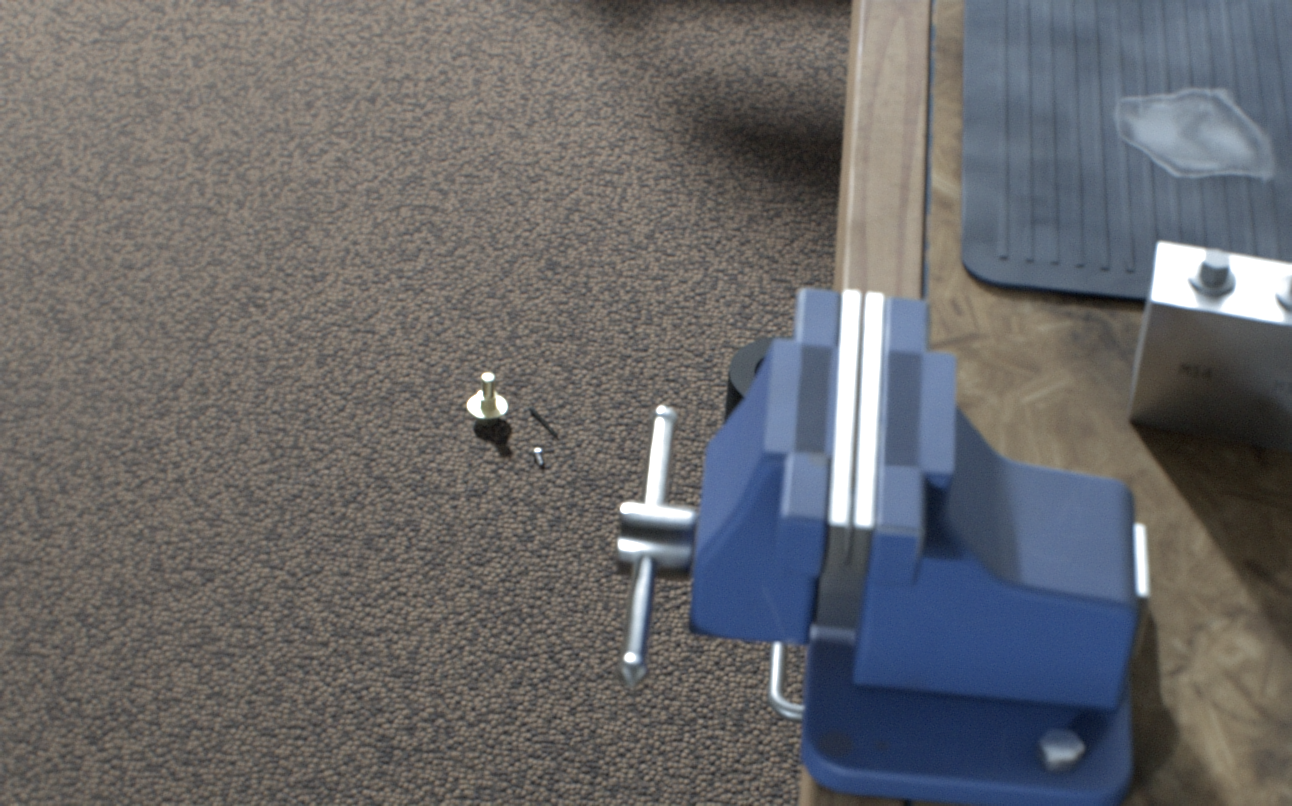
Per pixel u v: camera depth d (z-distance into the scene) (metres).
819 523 1.172
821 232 3.057
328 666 2.568
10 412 2.763
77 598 2.600
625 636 1.230
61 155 3.048
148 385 2.806
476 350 2.880
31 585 2.607
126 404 2.784
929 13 1.671
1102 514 1.272
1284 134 1.608
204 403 2.794
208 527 2.677
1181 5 1.691
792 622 1.250
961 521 1.220
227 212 3.001
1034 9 1.675
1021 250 1.514
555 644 2.610
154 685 2.535
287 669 2.562
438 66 3.211
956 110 1.603
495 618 2.626
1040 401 1.437
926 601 1.236
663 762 2.523
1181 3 1.692
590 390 2.852
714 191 3.091
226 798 2.453
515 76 3.209
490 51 3.239
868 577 1.189
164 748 2.486
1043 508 1.268
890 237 1.519
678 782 2.509
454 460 2.766
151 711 2.514
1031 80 1.624
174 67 3.173
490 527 2.707
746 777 2.519
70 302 2.883
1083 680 1.260
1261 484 1.409
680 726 2.554
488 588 2.652
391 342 2.878
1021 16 1.668
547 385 2.852
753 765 2.530
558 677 2.583
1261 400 1.412
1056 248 1.517
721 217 3.061
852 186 1.547
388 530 2.693
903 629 1.247
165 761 2.476
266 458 2.747
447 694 2.557
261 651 2.574
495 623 2.622
